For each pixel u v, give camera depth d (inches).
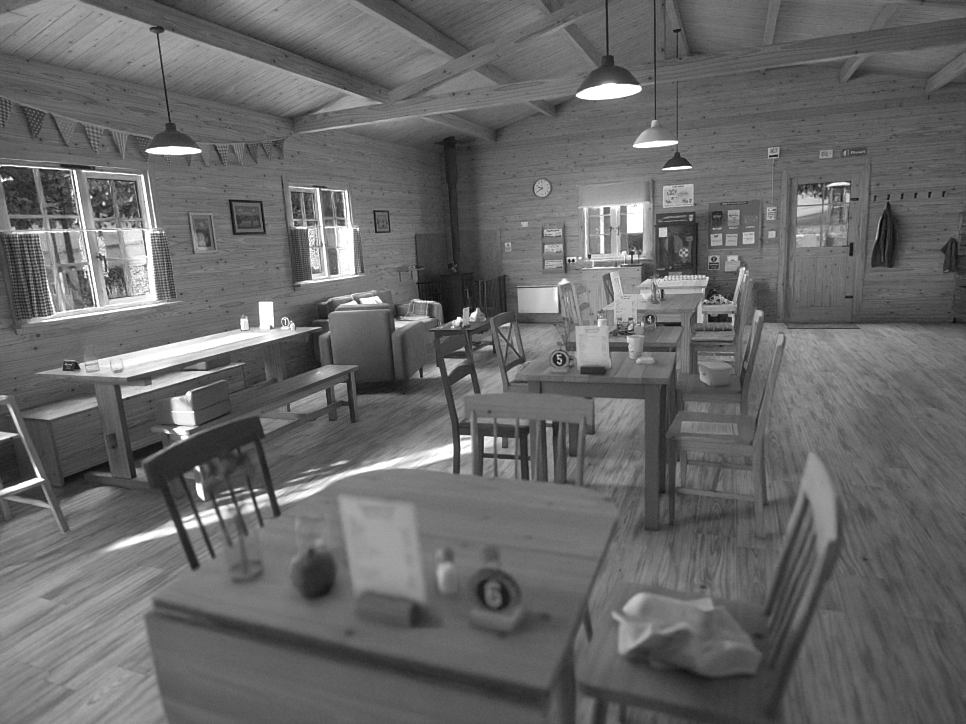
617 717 70.31
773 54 191.68
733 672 50.73
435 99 235.06
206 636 43.83
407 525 40.53
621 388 110.28
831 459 141.96
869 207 311.50
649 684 50.61
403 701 38.15
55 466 151.76
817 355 250.99
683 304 202.73
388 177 333.34
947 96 290.07
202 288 217.59
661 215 333.51
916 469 133.40
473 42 235.84
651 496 112.30
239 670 43.29
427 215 377.00
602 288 355.54
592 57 275.97
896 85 296.52
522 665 37.17
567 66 295.34
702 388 141.81
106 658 85.61
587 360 111.81
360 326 220.78
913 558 98.91
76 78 173.12
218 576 49.38
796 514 56.21
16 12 116.85
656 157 343.71
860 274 318.60
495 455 82.62
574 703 64.93
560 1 222.02
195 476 137.52
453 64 229.82
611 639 56.55
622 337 147.34
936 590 90.05
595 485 135.47
